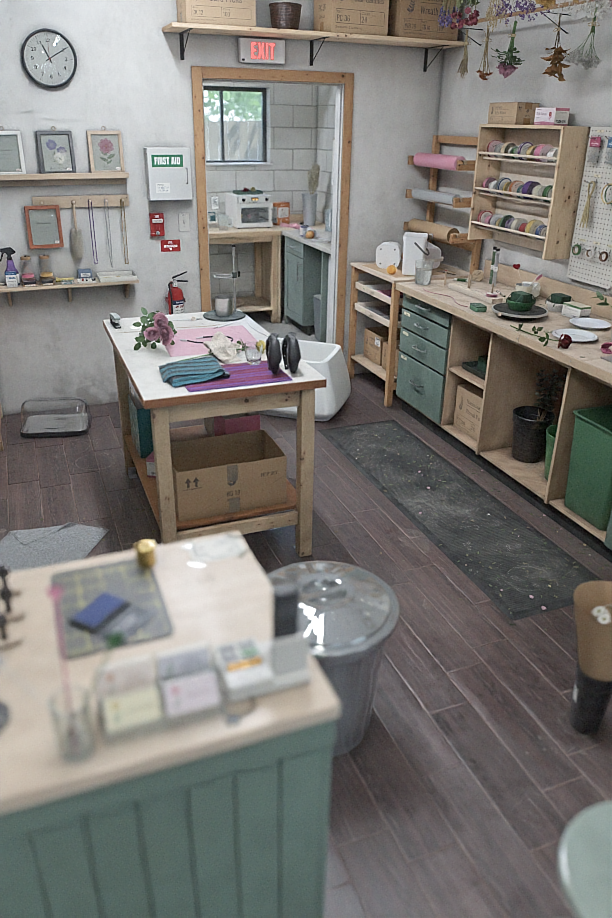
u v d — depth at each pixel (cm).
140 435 359.7
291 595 122.2
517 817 206.3
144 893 127.1
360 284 518.9
